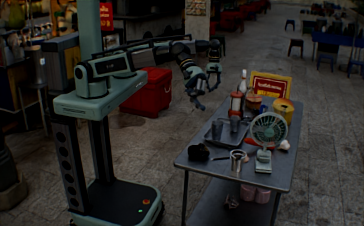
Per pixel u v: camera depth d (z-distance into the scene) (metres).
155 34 6.982
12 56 3.420
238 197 1.977
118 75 1.714
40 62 3.092
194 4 5.116
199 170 1.496
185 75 1.067
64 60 1.489
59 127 1.606
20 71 3.225
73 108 1.410
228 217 1.801
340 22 6.355
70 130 1.614
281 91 2.978
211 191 2.039
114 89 1.559
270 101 2.339
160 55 1.175
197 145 1.593
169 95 3.997
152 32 6.835
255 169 1.470
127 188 2.114
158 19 6.978
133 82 1.703
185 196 1.689
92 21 1.496
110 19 4.182
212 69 1.645
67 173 1.733
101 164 2.095
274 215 1.492
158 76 3.648
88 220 1.815
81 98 1.441
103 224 1.785
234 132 1.859
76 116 1.426
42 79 3.167
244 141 1.648
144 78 1.839
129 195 2.043
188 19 5.267
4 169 2.131
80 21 1.514
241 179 1.419
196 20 5.215
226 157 1.587
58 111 1.450
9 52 3.640
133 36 6.140
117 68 1.301
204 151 1.560
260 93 3.081
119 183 2.165
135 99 3.760
